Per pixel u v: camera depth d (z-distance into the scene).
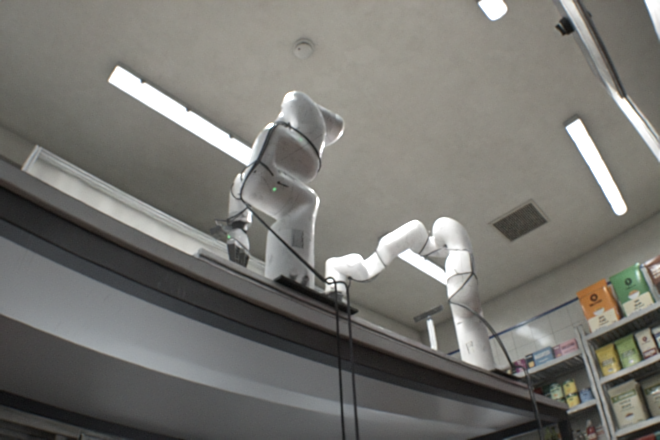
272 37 2.026
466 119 2.496
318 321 0.679
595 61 0.782
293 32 2.014
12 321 0.650
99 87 2.132
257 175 0.845
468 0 1.914
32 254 0.495
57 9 1.742
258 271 2.209
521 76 2.264
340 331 0.706
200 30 1.956
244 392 0.939
